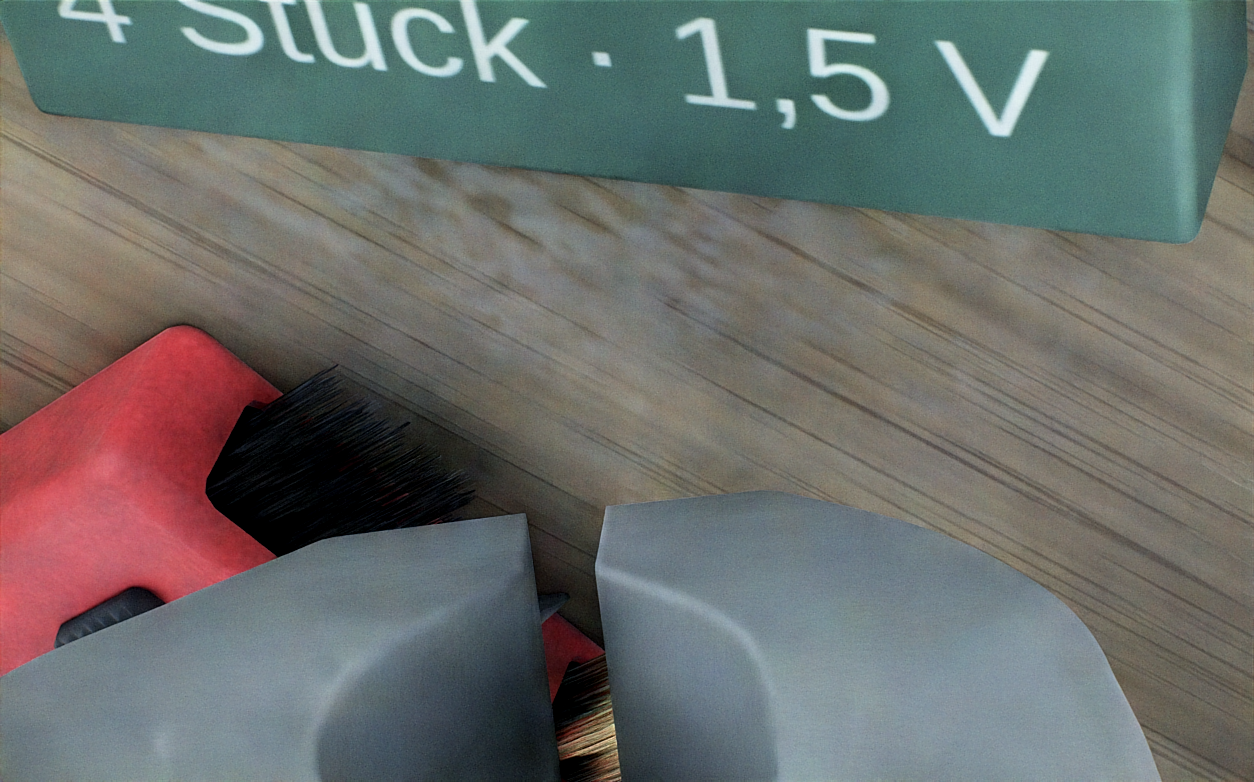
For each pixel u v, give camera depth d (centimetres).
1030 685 15.2
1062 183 17.6
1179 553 22.4
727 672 16.8
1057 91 17.1
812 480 23.1
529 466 24.1
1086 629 16.2
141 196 23.1
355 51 18.6
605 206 21.5
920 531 18.6
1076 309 20.8
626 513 20.5
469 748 18.0
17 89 22.6
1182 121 17.0
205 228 23.1
